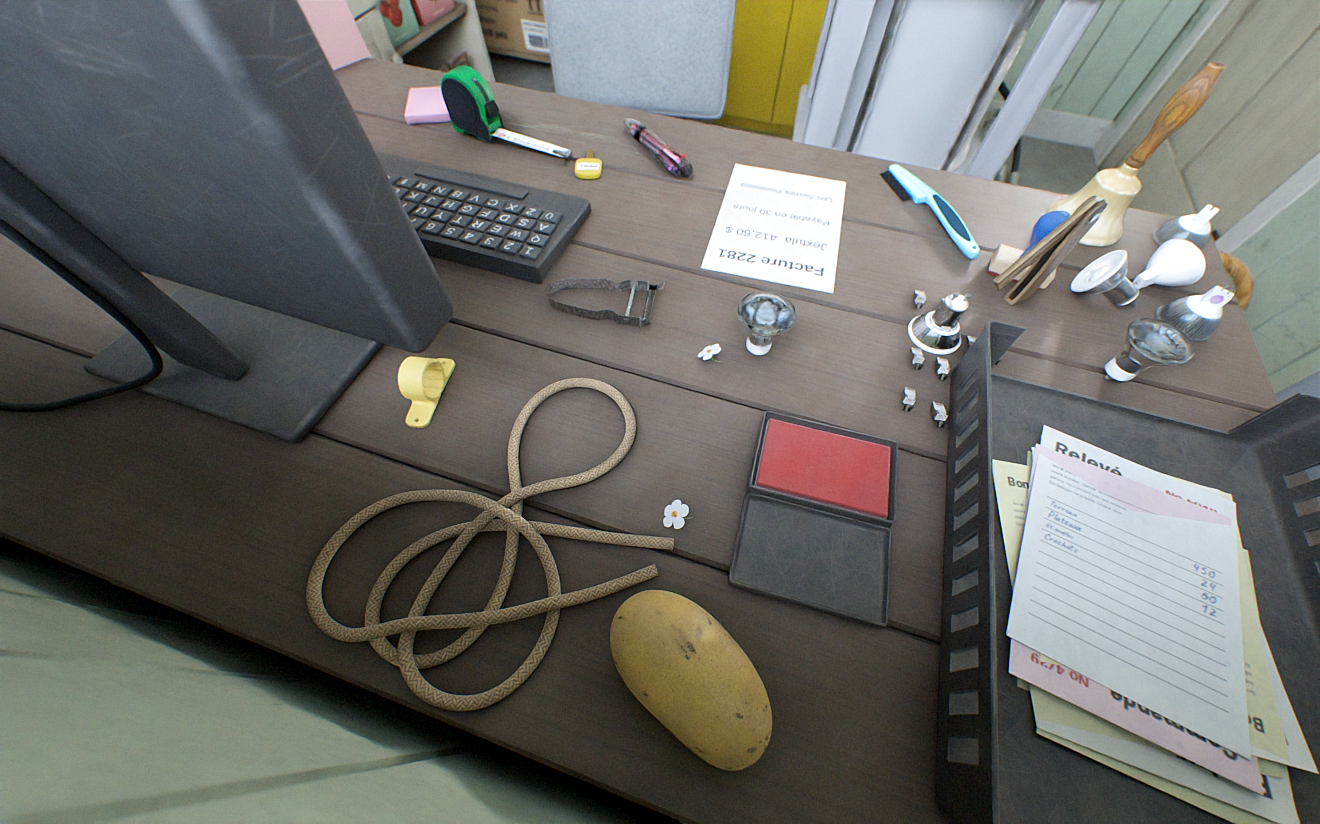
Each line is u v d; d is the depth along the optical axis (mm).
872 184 588
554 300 457
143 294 325
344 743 254
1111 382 437
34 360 422
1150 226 557
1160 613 321
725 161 606
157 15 152
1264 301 1124
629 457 386
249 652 393
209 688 258
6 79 201
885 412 414
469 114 586
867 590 333
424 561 339
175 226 256
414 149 604
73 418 393
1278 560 350
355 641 301
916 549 352
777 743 288
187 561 336
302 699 310
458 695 292
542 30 2068
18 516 349
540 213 513
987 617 270
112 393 392
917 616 328
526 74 2271
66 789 126
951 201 573
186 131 192
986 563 286
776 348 448
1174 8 1661
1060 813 271
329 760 221
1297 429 370
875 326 466
